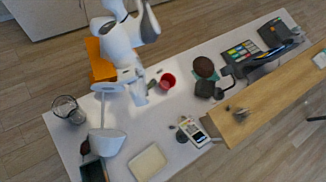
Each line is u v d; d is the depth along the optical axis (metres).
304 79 1.317
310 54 1.415
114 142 0.892
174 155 1.099
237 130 1.065
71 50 2.097
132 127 1.093
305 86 1.298
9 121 1.740
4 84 1.828
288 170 2.267
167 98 1.202
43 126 1.794
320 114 2.670
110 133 0.968
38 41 2.040
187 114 1.200
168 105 1.189
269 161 2.245
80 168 0.778
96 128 1.019
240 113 1.092
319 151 2.464
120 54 0.590
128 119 1.102
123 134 0.988
